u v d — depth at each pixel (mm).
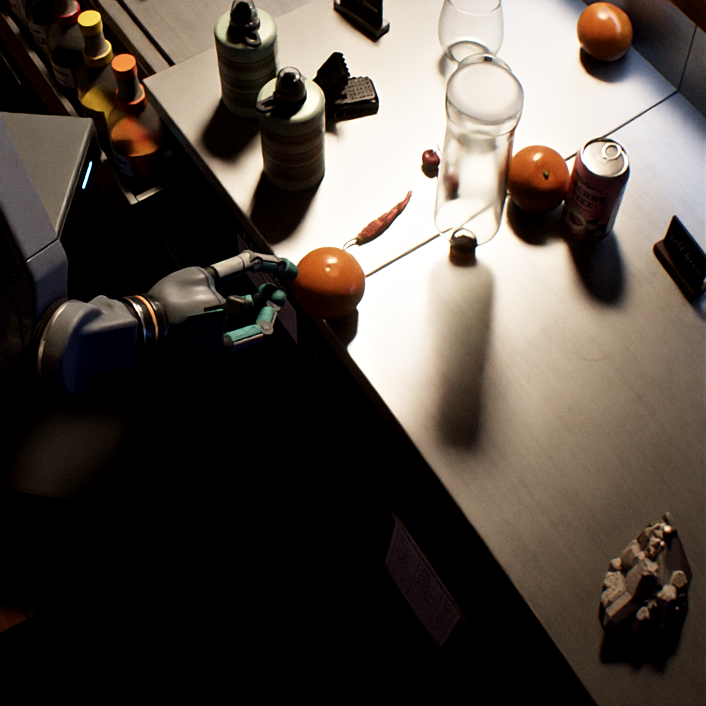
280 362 1566
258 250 1403
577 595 926
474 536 999
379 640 1652
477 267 1168
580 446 1020
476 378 1088
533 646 976
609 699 854
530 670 1012
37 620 1892
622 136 1240
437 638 1305
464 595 1125
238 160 1308
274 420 1798
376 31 1386
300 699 1728
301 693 1735
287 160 1220
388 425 1125
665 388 1037
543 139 1257
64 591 1926
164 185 1616
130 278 2321
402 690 1660
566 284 1135
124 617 1873
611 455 1006
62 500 1767
